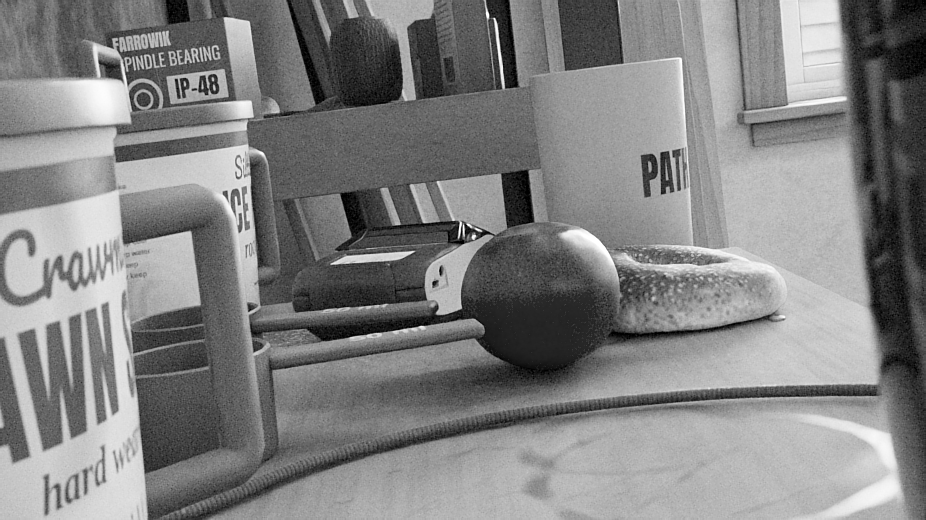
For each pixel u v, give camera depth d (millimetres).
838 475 312
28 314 204
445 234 599
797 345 458
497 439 383
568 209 629
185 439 371
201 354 418
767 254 2451
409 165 765
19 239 201
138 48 853
